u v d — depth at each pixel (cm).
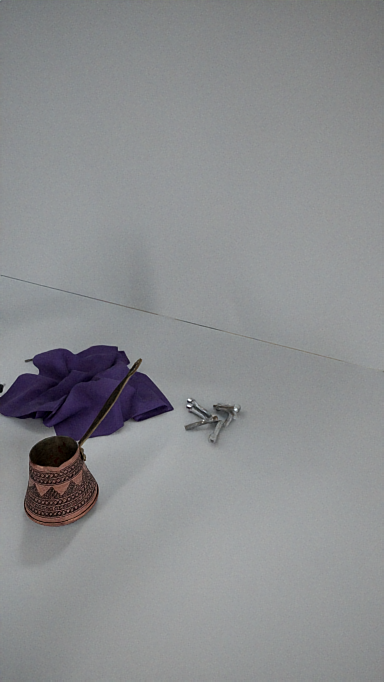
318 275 83.5
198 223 93.3
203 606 42.8
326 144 74.1
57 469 48.8
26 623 41.4
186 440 65.4
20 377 77.5
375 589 44.3
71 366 81.1
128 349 92.3
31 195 117.7
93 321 105.7
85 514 52.6
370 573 45.9
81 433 66.6
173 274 102.0
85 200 108.0
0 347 93.3
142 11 82.5
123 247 107.2
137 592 44.1
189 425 67.4
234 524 51.6
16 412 71.2
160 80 85.7
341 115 71.3
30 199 118.5
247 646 39.5
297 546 48.9
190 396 76.1
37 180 114.3
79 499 51.3
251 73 76.3
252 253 89.1
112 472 59.4
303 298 86.9
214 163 86.2
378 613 42.2
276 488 56.7
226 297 96.6
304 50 70.7
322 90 71.5
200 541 49.5
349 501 54.7
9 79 106.4
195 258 97.1
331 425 68.6
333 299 83.7
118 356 86.3
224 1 74.3
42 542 49.4
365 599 43.4
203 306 100.9
